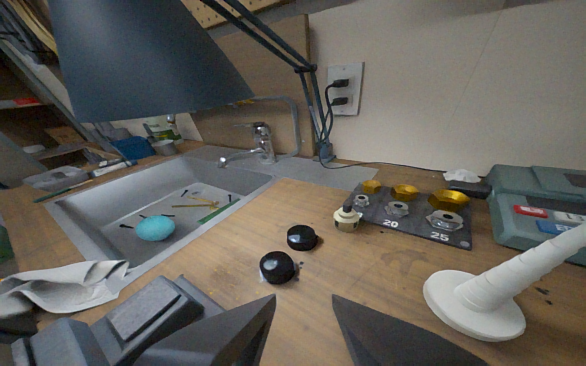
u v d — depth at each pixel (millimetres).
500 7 250
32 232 369
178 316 168
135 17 117
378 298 201
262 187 426
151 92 126
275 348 173
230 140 693
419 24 295
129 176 572
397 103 380
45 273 241
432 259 234
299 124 494
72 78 128
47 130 1848
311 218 321
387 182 394
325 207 343
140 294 174
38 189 551
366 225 294
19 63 1402
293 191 401
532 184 275
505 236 226
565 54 248
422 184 374
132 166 640
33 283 239
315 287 218
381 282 216
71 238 339
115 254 367
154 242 485
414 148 420
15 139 1842
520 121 310
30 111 1857
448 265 225
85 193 506
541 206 244
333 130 491
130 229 541
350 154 513
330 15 342
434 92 340
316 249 265
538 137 311
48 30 822
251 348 83
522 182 282
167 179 664
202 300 209
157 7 122
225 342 57
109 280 254
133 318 156
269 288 223
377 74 365
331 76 402
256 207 365
